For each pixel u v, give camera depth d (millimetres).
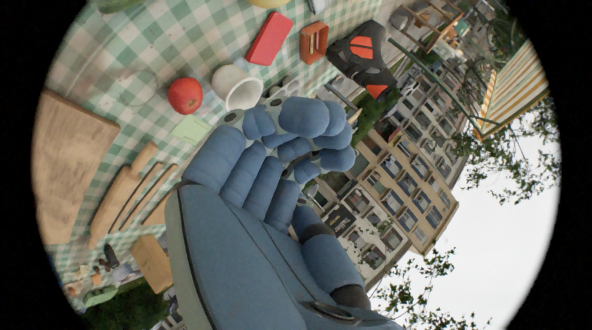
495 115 1818
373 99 4843
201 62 258
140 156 263
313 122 54
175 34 181
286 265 53
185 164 443
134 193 331
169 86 243
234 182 64
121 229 355
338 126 67
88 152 164
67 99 99
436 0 2522
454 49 1864
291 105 56
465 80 7298
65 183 139
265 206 80
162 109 265
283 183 96
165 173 389
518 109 1171
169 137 329
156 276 453
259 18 262
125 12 100
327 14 362
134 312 1874
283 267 50
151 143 271
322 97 2931
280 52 383
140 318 1861
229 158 55
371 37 485
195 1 160
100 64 119
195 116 349
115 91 165
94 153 176
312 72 569
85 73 106
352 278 52
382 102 4822
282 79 484
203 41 227
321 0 279
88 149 162
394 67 4707
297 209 101
